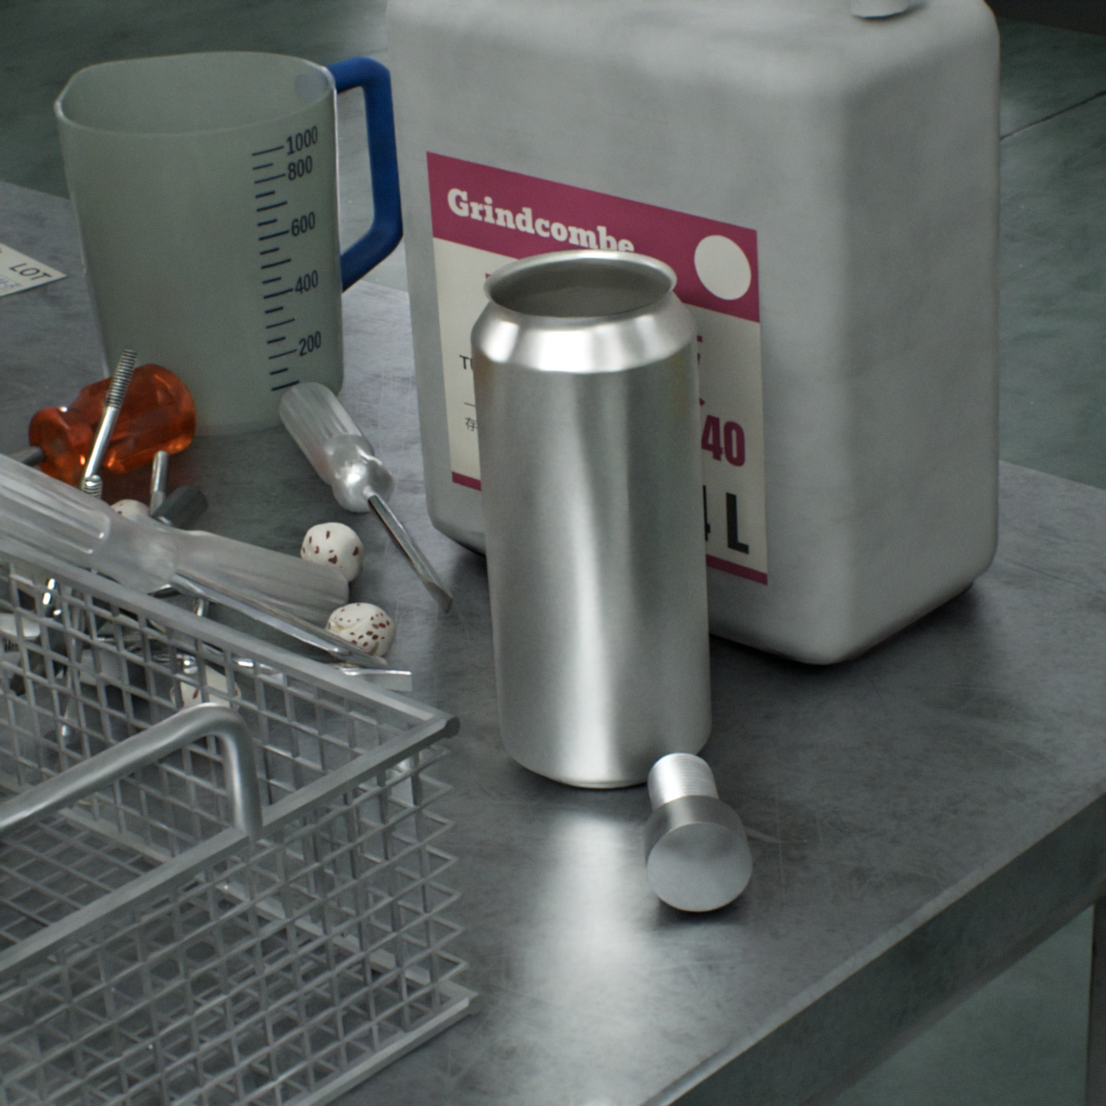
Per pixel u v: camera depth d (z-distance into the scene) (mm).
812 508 999
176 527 1065
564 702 952
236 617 1095
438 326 1083
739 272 977
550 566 930
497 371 910
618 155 992
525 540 931
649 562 931
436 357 1090
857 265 966
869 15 958
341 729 1018
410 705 829
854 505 1003
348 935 895
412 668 1054
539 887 924
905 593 1040
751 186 959
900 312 991
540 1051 848
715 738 999
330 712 1029
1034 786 961
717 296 987
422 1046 853
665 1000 867
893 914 900
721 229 974
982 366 1036
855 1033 889
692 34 963
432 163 1052
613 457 911
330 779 795
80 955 746
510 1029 858
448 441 1104
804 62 936
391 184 1313
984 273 1021
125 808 946
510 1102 827
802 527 1004
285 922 798
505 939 899
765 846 938
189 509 1073
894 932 893
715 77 953
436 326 1084
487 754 998
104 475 1212
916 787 964
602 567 927
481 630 1076
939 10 975
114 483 1205
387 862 822
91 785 728
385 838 819
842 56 941
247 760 766
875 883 916
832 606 1016
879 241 972
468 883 928
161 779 926
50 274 1418
